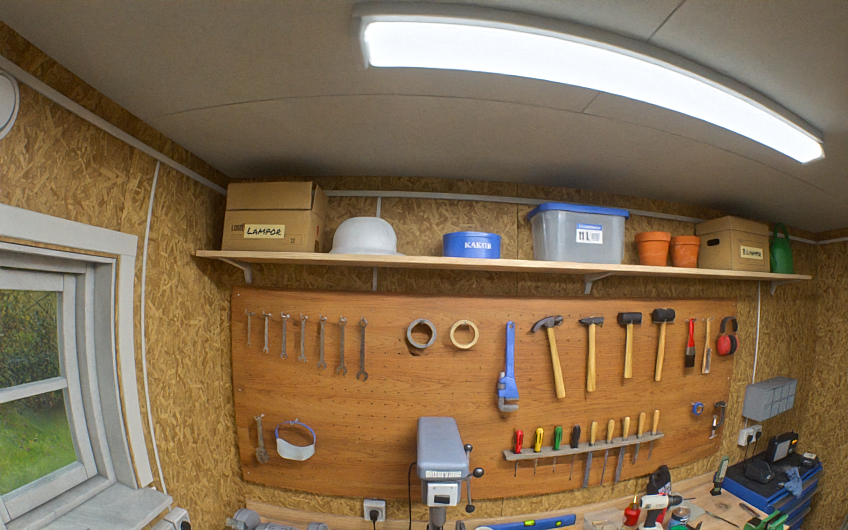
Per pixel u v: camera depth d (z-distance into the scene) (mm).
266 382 1221
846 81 291
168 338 903
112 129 574
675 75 471
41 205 390
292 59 574
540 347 1294
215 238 1206
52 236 429
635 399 1306
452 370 1269
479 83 681
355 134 949
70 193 477
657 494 1137
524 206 1354
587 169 1141
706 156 868
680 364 1329
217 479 1078
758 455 1338
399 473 1229
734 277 1258
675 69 478
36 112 318
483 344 1282
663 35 431
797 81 387
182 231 980
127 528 448
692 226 1406
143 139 718
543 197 1362
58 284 536
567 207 1115
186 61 507
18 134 283
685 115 673
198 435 1010
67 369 545
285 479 1196
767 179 915
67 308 569
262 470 1191
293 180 1305
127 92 545
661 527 987
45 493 334
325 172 1278
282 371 1228
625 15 411
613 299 1325
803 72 353
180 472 851
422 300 1279
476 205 1342
